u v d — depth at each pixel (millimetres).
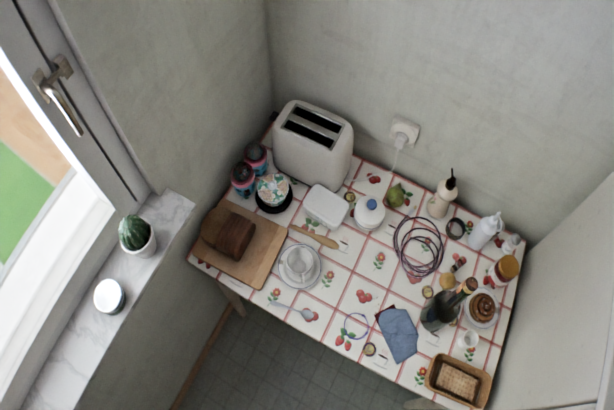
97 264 816
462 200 1218
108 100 638
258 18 1019
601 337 568
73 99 590
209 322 1601
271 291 1092
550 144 855
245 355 1704
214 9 821
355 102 1141
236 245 1064
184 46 781
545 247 1014
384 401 1600
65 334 755
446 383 938
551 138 841
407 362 993
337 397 1614
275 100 1337
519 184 1019
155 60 714
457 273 1107
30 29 457
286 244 1158
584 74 668
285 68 1181
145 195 908
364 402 1601
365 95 1097
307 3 940
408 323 1035
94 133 671
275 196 1153
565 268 835
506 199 1096
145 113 752
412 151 1173
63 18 477
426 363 989
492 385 981
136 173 843
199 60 853
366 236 1168
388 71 982
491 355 989
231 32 927
